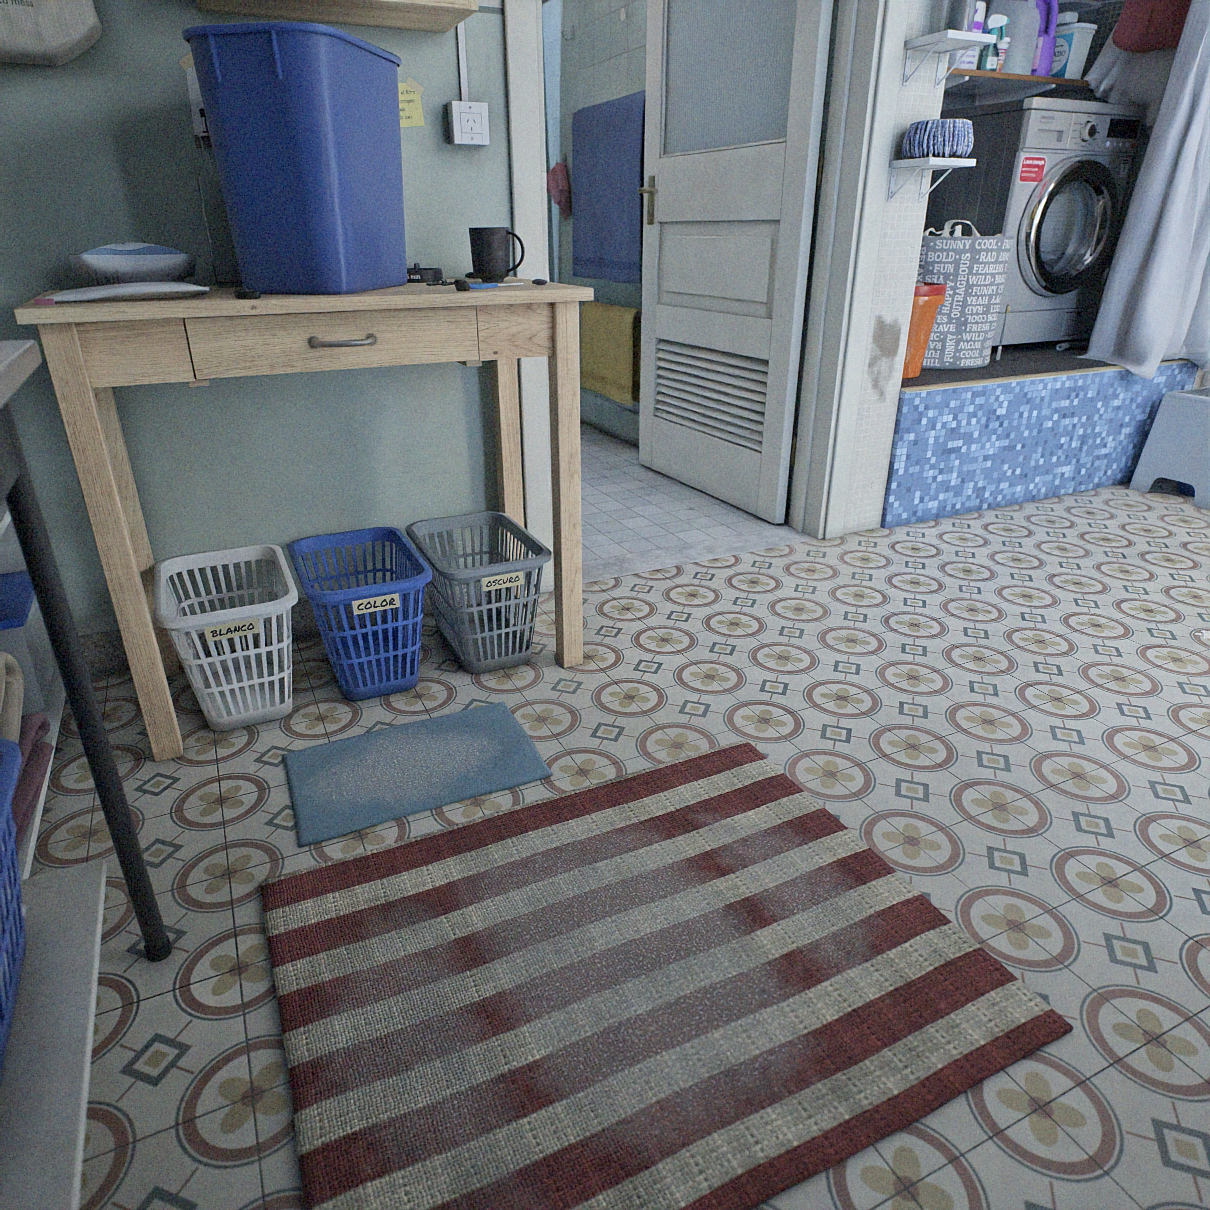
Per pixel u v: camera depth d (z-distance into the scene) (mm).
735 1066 977
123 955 1137
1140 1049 1001
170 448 1745
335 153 1328
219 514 1836
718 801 1428
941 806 1421
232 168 1337
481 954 1129
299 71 1259
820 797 1444
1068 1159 883
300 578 1658
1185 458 2934
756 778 1481
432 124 1729
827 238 2340
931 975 1093
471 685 1803
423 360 1494
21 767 1314
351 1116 920
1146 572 2372
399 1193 849
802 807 1406
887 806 1421
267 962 1125
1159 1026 1029
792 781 1472
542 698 1752
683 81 2750
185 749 1586
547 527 2184
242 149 1321
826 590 2265
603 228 3448
